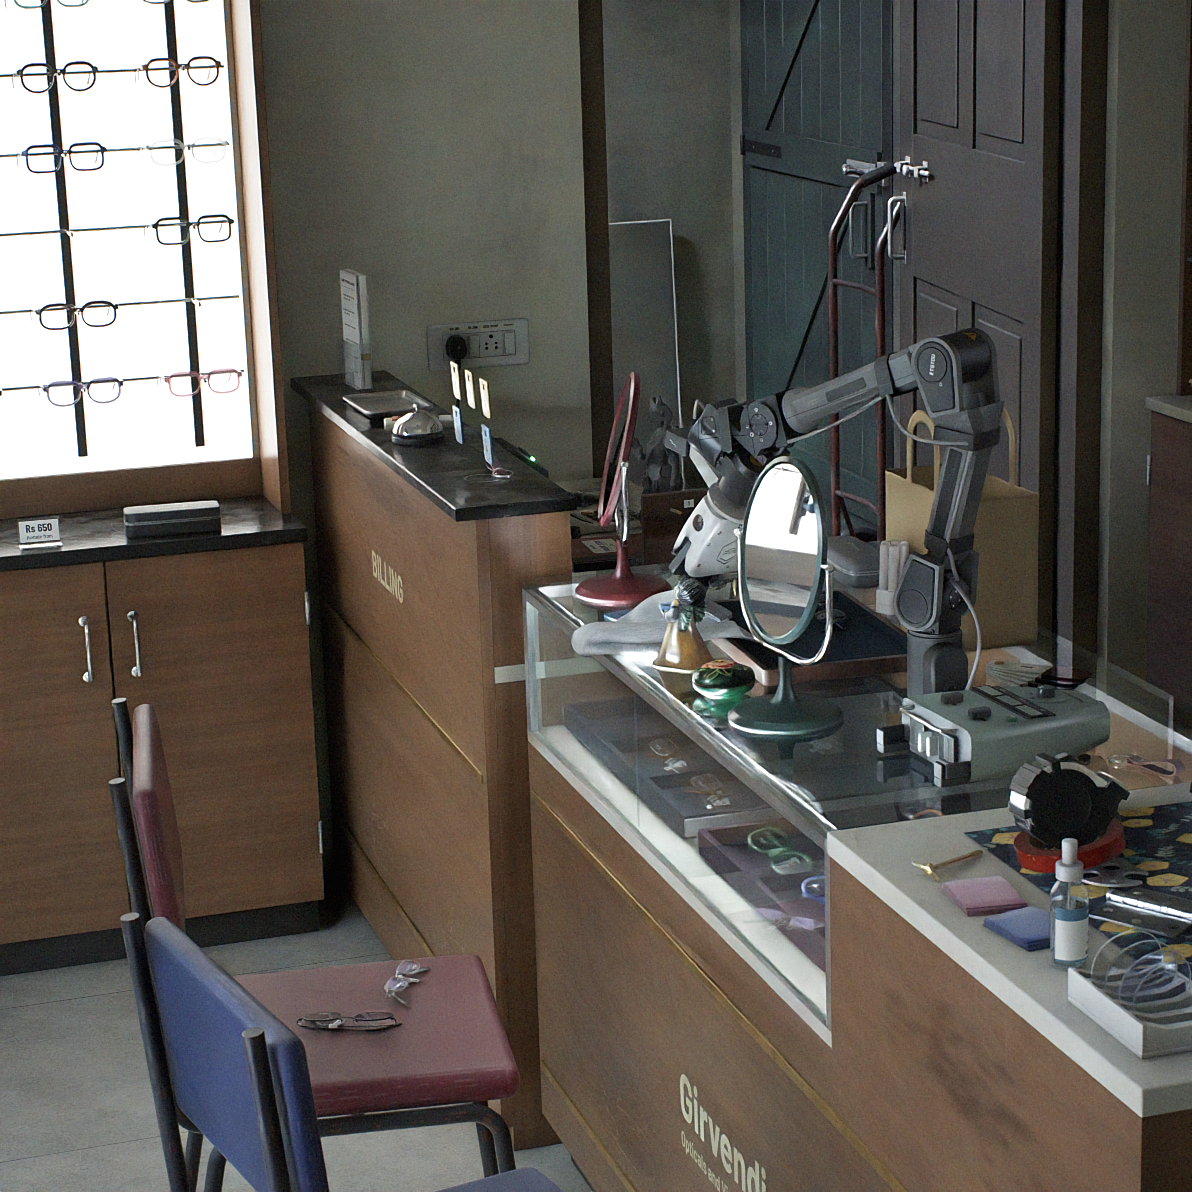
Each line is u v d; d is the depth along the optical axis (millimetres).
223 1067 2595
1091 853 2556
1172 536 5192
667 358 8130
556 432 5172
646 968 3395
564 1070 3839
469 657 3921
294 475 5034
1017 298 5731
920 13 6270
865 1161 2721
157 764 3274
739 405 3259
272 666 4744
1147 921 2444
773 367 7979
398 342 5036
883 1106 2658
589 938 3639
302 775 4807
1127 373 5518
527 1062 4021
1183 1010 2206
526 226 5060
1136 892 2517
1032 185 5585
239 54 4722
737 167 8110
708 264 8203
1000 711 2894
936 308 6313
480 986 3540
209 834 4780
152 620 4659
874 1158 2689
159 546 4620
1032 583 3363
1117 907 2477
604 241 5155
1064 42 5456
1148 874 2571
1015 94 5660
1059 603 5708
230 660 4718
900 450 6679
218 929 4889
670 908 3271
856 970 2690
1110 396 5522
